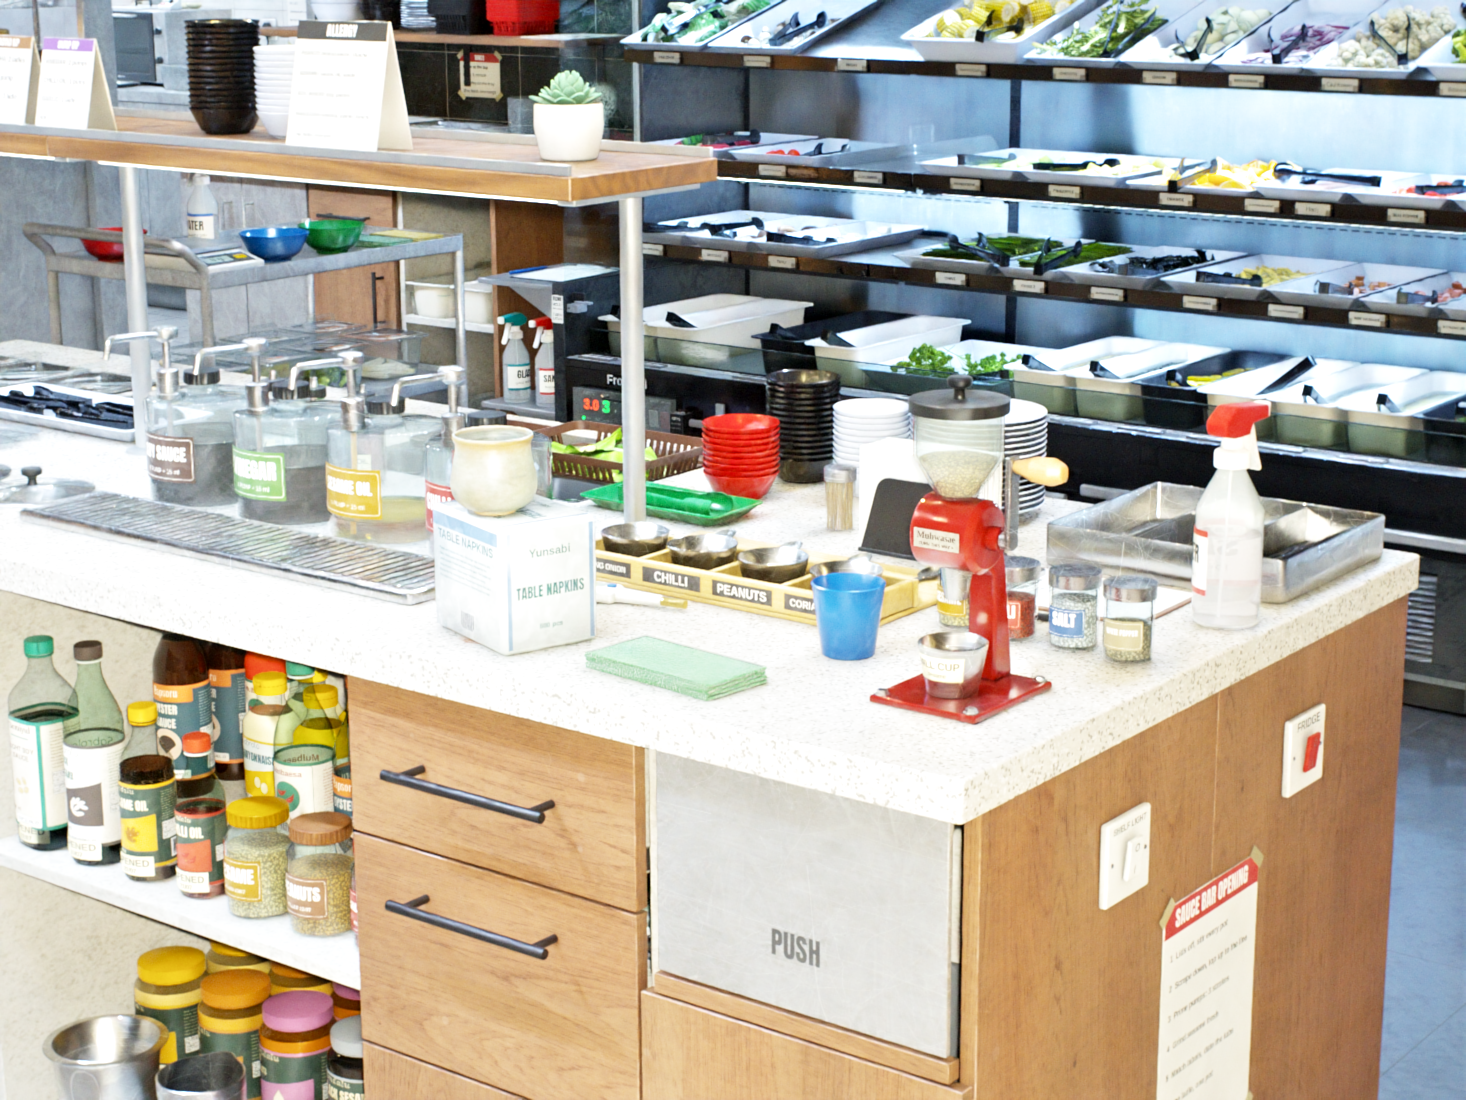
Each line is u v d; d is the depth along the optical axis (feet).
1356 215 18.152
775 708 8.072
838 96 22.507
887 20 21.215
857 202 22.601
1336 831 9.674
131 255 11.643
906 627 8.959
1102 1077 8.410
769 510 10.683
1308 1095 9.822
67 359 14.302
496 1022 8.884
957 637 8.202
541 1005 8.731
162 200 34.803
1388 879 10.160
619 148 10.367
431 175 9.852
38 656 10.445
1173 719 8.450
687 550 9.355
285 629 9.060
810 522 10.474
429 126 25.095
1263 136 20.141
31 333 29.281
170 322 34.176
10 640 10.620
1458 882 14.562
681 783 8.158
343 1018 11.019
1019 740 7.753
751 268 21.334
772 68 20.975
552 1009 8.702
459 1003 8.981
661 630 8.940
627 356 9.954
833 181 20.961
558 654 8.663
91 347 29.985
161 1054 11.220
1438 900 14.303
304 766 10.050
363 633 8.924
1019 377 19.466
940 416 7.799
